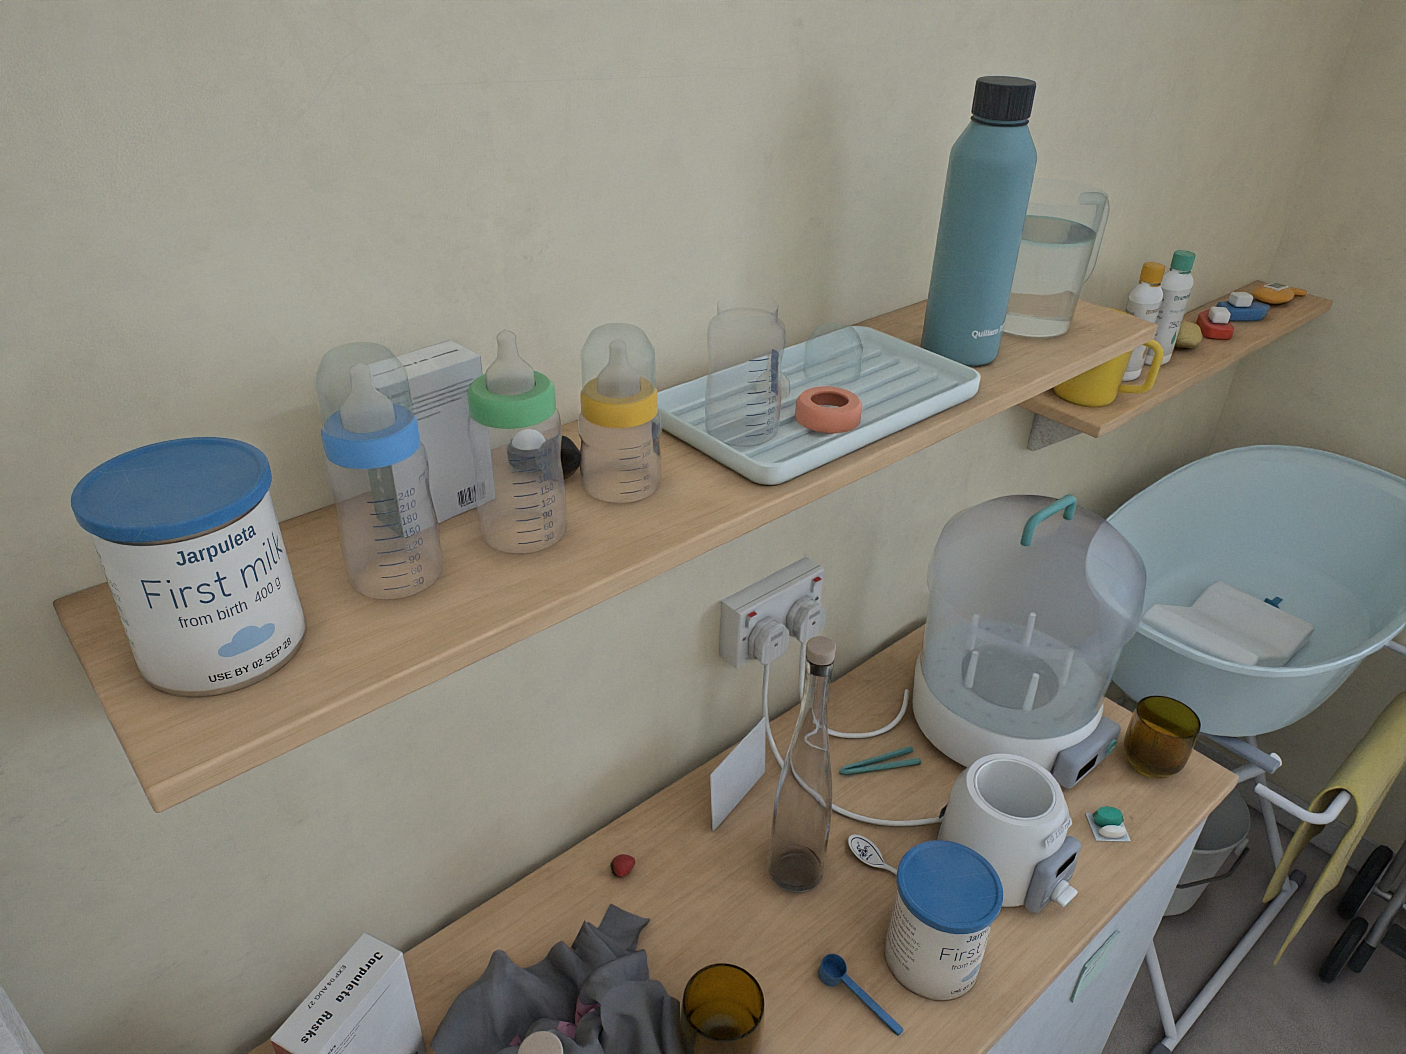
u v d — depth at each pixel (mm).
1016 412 1478
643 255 882
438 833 1035
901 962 1013
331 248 696
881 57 971
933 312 1018
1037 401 1423
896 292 1153
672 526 765
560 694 1067
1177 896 2033
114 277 614
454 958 1041
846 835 1186
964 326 1001
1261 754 1513
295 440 740
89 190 586
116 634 644
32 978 791
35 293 591
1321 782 2194
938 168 1105
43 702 700
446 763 997
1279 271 1900
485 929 1070
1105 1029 1553
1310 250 1847
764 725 1223
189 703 592
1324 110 1751
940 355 1028
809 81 923
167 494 558
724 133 883
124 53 569
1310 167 1801
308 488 764
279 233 668
